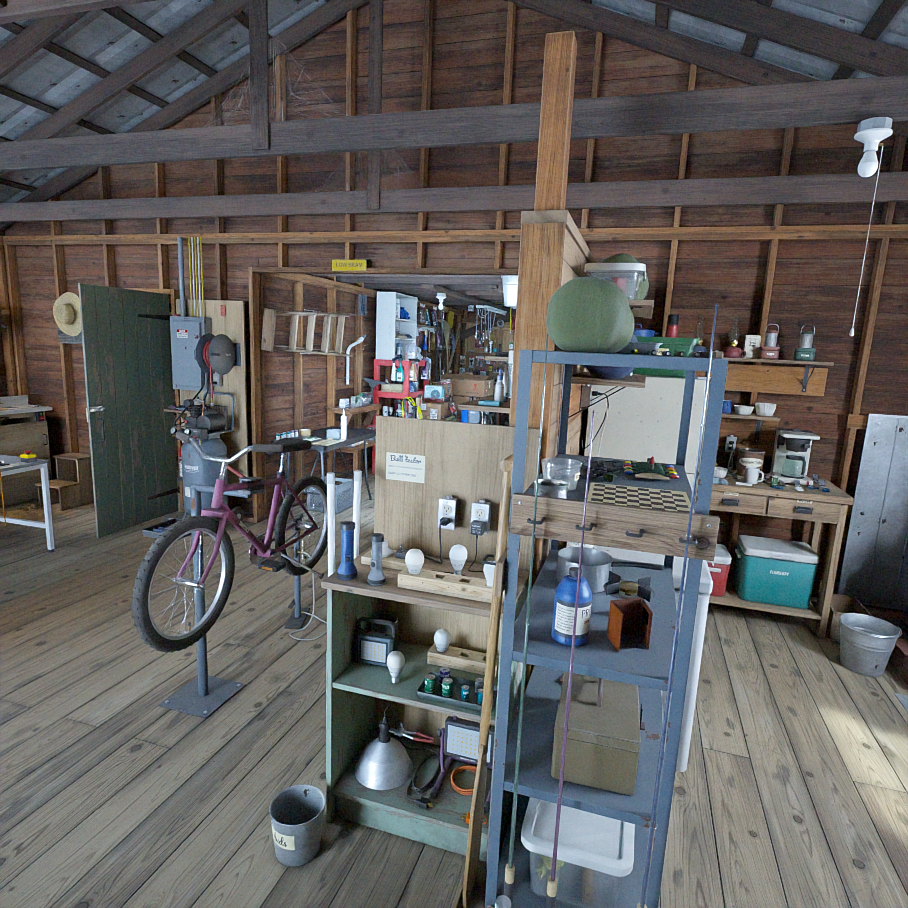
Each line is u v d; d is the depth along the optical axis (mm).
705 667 3247
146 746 2434
